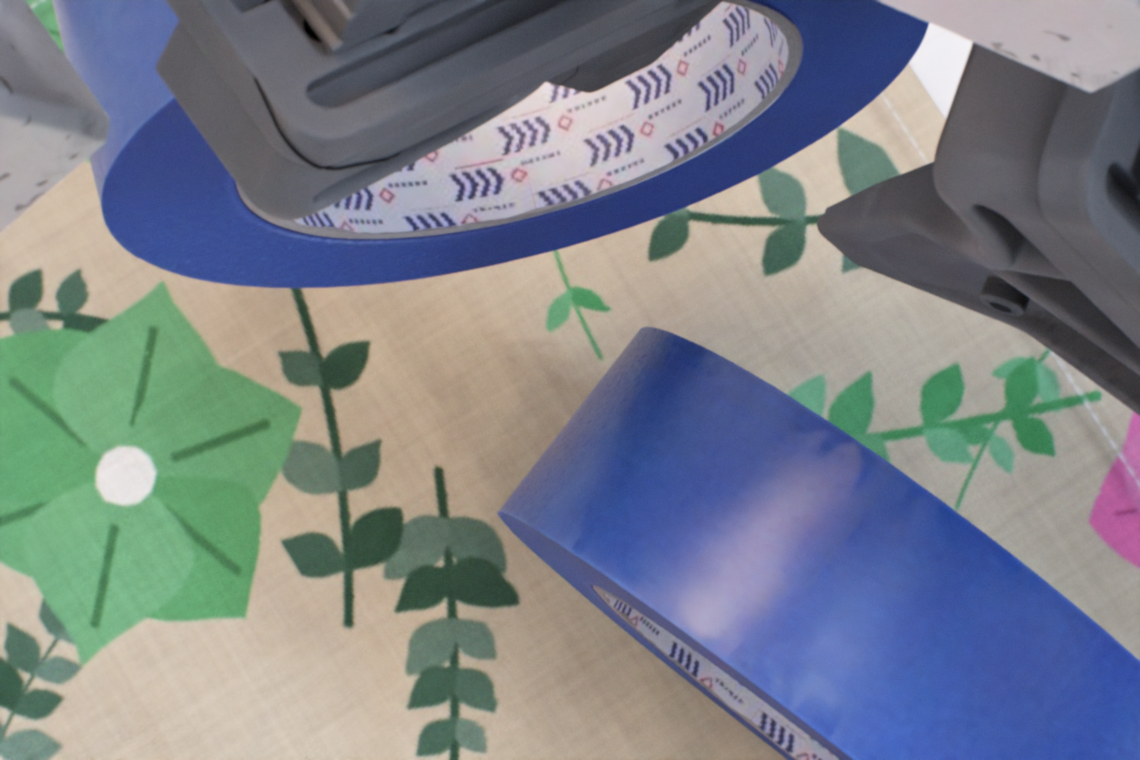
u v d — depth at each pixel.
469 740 0.568
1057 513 0.573
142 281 0.581
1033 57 0.265
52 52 0.279
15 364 0.579
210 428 0.577
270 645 0.571
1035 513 0.573
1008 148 0.298
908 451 0.575
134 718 0.569
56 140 0.273
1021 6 0.255
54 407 0.578
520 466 0.575
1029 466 0.574
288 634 0.571
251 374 0.578
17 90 0.264
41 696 0.570
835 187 0.582
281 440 0.576
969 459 0.574
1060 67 0.266
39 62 0.274
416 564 0.573
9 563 0.573
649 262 0.581
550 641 0.570
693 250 0.581
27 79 0.268
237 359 0.579
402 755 0.567
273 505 0.575
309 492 0.575
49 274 0.582
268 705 0.569
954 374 0.577
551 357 0.578
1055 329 0.402
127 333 0.580
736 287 0.580
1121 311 0.318
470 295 0.580
